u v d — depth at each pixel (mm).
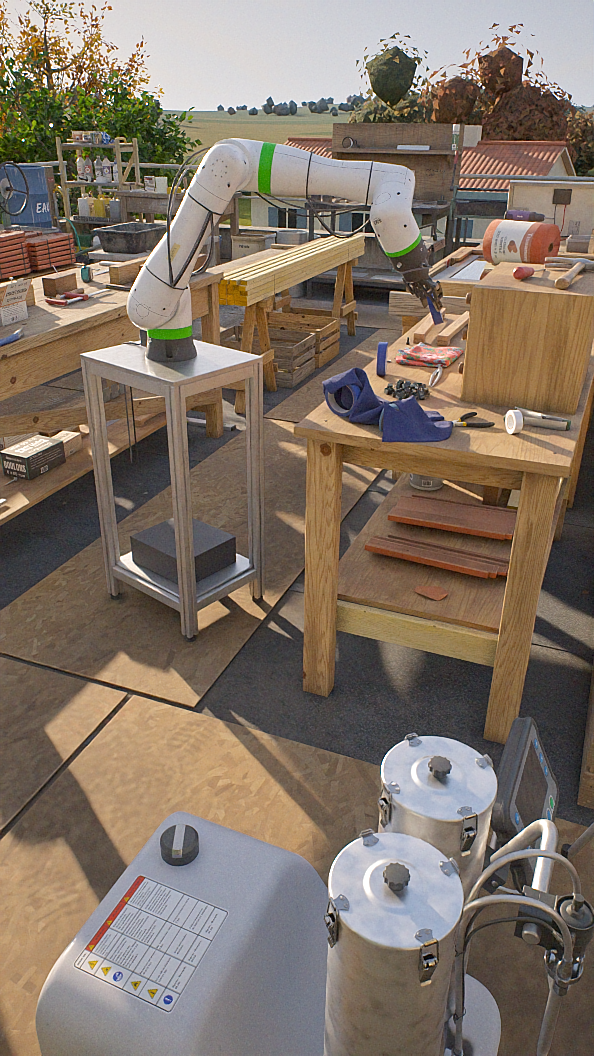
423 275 2157
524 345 2044
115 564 2760
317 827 1918
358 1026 947
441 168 7353
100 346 3191
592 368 2459
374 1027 934
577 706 2339
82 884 1773
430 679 2444
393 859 962
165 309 2138
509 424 1948
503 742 2192
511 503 2792
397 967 880
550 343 2018
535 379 2069
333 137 7594
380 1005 914
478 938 1665
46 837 1886
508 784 1420
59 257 5468
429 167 7388
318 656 2311
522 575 1956
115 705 2309
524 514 1887
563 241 5113
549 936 1108
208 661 2499
